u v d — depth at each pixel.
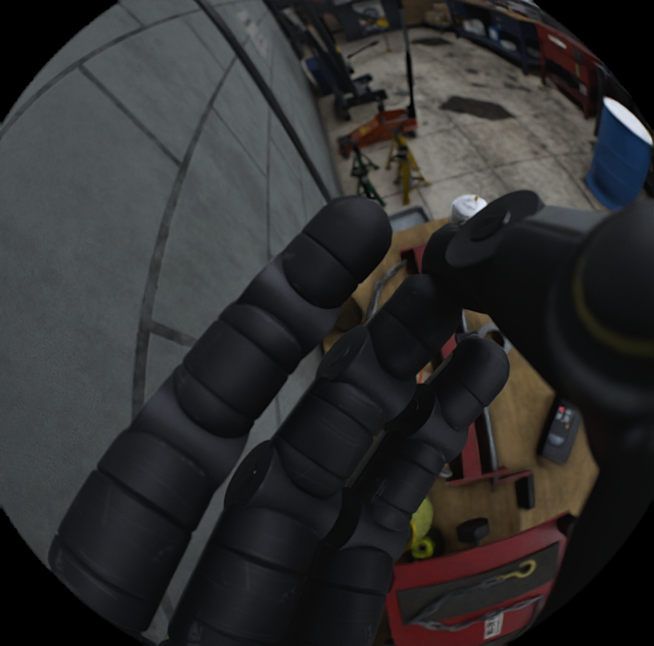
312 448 0.061
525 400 0.429
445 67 2.345
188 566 0.158
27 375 0.105
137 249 0.224
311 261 0.062
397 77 2.528
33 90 0.071
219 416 0.053
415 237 0.639
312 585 0.052
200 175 0.347
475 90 2.021
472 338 0.087
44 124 0.111
